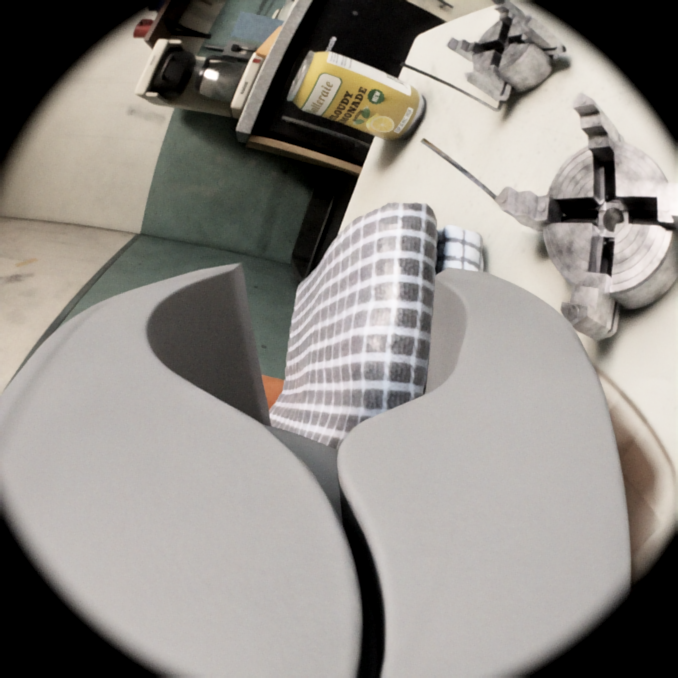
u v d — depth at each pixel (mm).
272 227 1423
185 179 1211
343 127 768
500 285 66
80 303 675
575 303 92
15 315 517
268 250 1468
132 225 1226
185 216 1287
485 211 187
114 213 1171
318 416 187
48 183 972
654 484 74
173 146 1123
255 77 764
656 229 73
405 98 249
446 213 223
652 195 72
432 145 121
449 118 228
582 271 103
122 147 1044
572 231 108
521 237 160
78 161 990
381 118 260
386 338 148
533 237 152
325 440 165
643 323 93
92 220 1146
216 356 78
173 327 59
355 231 179
